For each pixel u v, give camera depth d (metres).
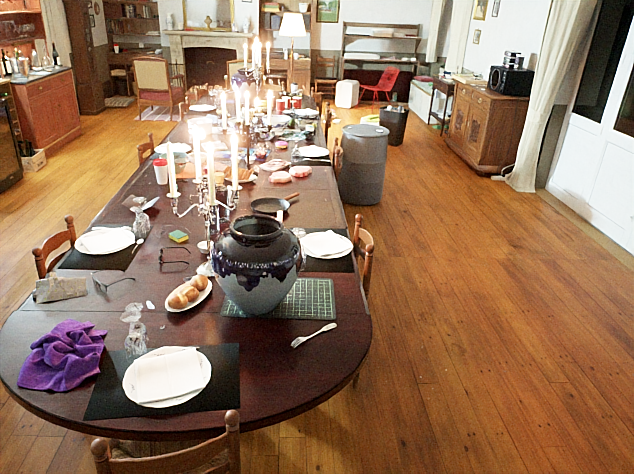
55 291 1.888
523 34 5.712
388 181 5.485
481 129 5.667
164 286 1.995
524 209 4.889
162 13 8.571
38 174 5.256
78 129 6.666
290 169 3.320
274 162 3.429
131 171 5.455
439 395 2.526
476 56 7.128
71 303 1.861
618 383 2.656
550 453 2.221
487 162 5.695
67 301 1.872
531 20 5.528
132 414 1.383
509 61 5.364
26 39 5.693
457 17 7.418
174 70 8.754
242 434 2.253
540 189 5.431
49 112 5.829
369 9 9.081
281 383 1.521
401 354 2.809
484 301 3.344
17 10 5.853
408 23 9.218
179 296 1.822
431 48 8.839
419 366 2.722
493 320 3.146
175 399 1.416
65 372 1.470
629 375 2.717
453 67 7.740
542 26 5.286
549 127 5.145
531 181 5.369
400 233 4.271
